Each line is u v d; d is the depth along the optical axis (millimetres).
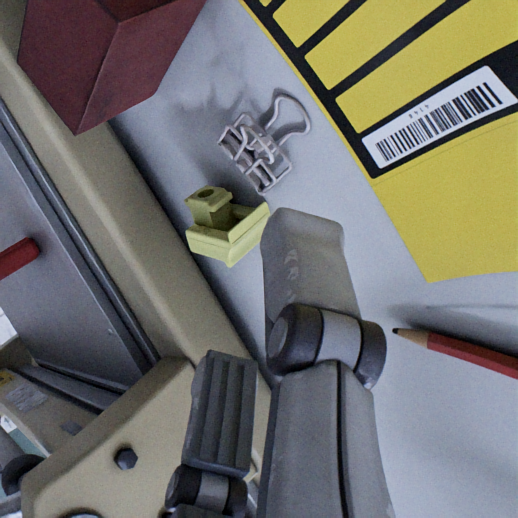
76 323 366
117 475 206
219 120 210
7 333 1452
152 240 256
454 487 167
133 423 218
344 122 153
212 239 204
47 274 371
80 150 263
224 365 117
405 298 153
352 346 60
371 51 133
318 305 68
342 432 50
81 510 196
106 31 165
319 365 59
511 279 118
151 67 207
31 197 297
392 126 136
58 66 204
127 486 205
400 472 187
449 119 117
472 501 163
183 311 246
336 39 142
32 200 298
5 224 408
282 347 64
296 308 66
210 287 257
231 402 106
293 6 152
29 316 498
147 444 216
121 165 266
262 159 170
